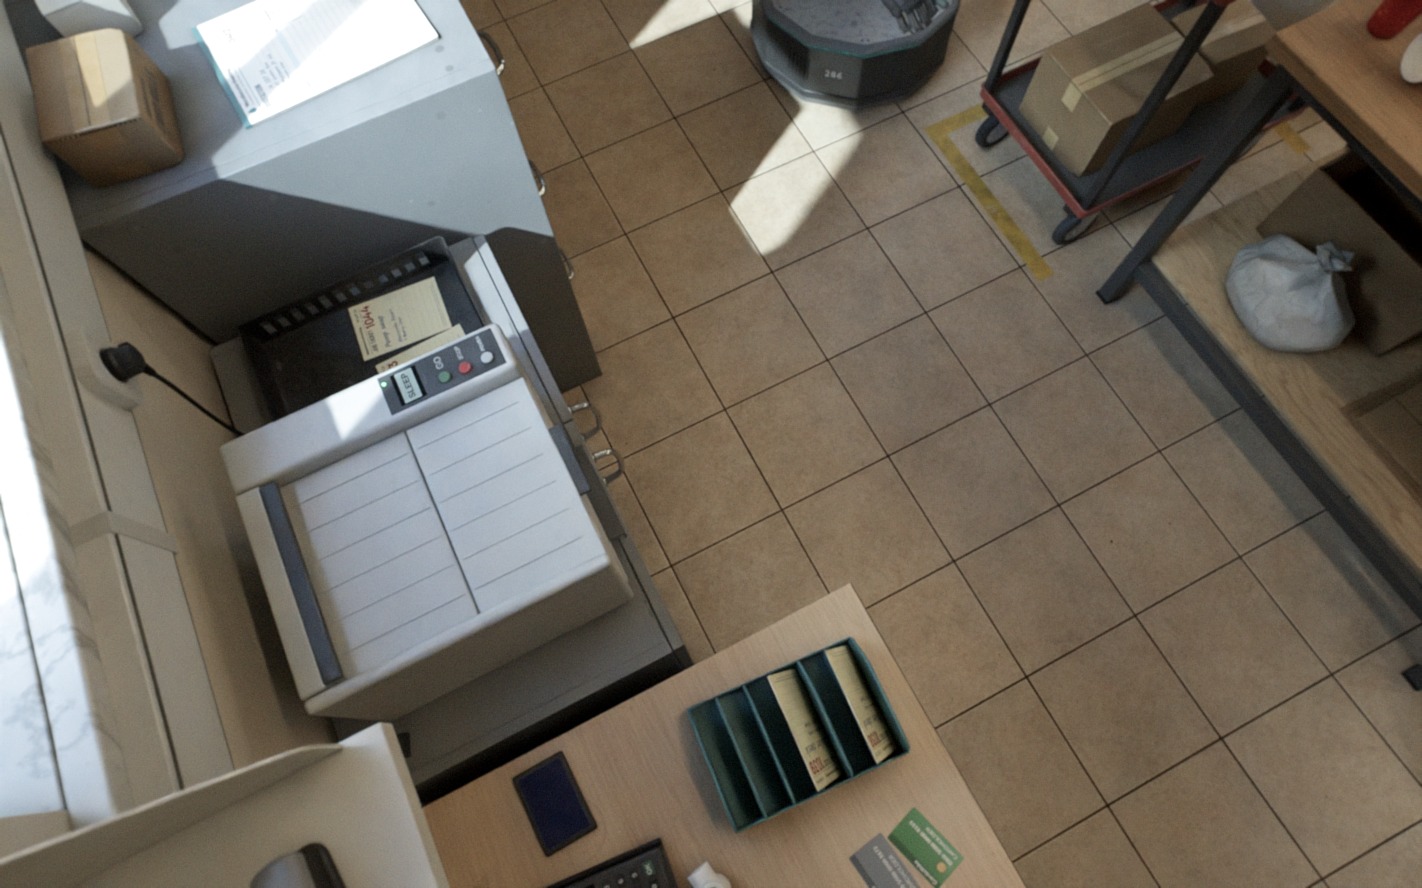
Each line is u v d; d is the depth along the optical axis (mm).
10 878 475
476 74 1166
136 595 797
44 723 678
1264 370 1868
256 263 1269
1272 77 1476
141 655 767
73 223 1042
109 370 913
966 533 1959
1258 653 1848
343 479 1018
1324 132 2331
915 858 1049
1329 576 1903
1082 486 1992
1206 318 1919
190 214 1141
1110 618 1882
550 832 1059
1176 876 1700
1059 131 2044
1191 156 2086
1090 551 1938
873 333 2149
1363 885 1690
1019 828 1737
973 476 2008
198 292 1265
